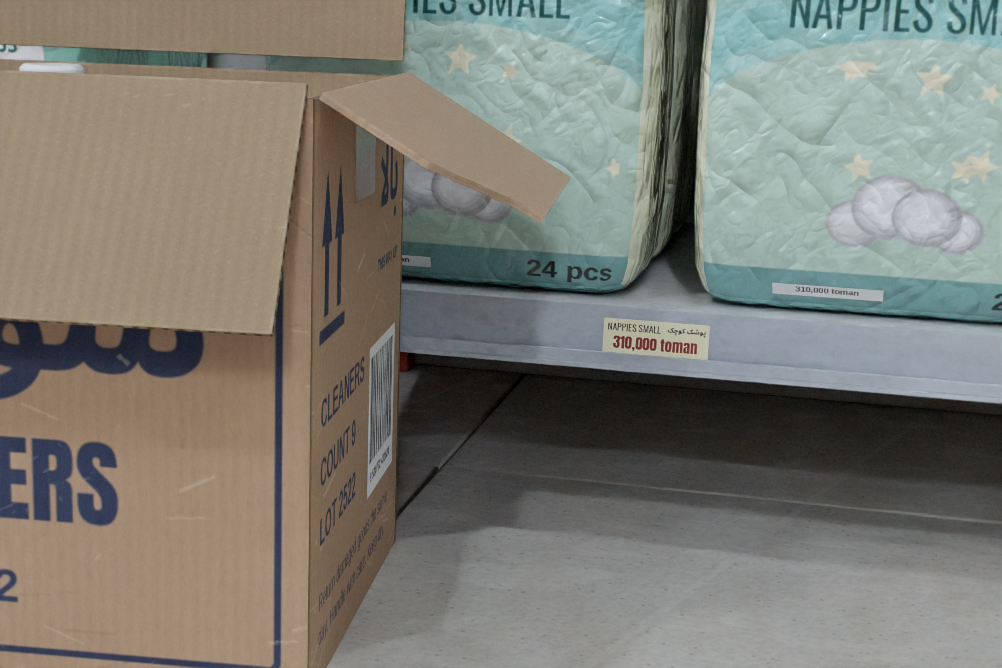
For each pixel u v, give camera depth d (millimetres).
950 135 835
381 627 784
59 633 704
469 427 1158
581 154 881
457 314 902
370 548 831
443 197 907
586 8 865
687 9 992
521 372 1323
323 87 856
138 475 684
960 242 846
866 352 854
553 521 953
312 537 688
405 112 720
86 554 694
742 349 869
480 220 905
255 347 665
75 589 699
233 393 670
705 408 1235
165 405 675
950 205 843
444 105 812
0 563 700
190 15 862
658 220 952
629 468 1068
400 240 867
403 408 1204
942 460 1115
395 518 906
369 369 798
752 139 859
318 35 855
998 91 825
